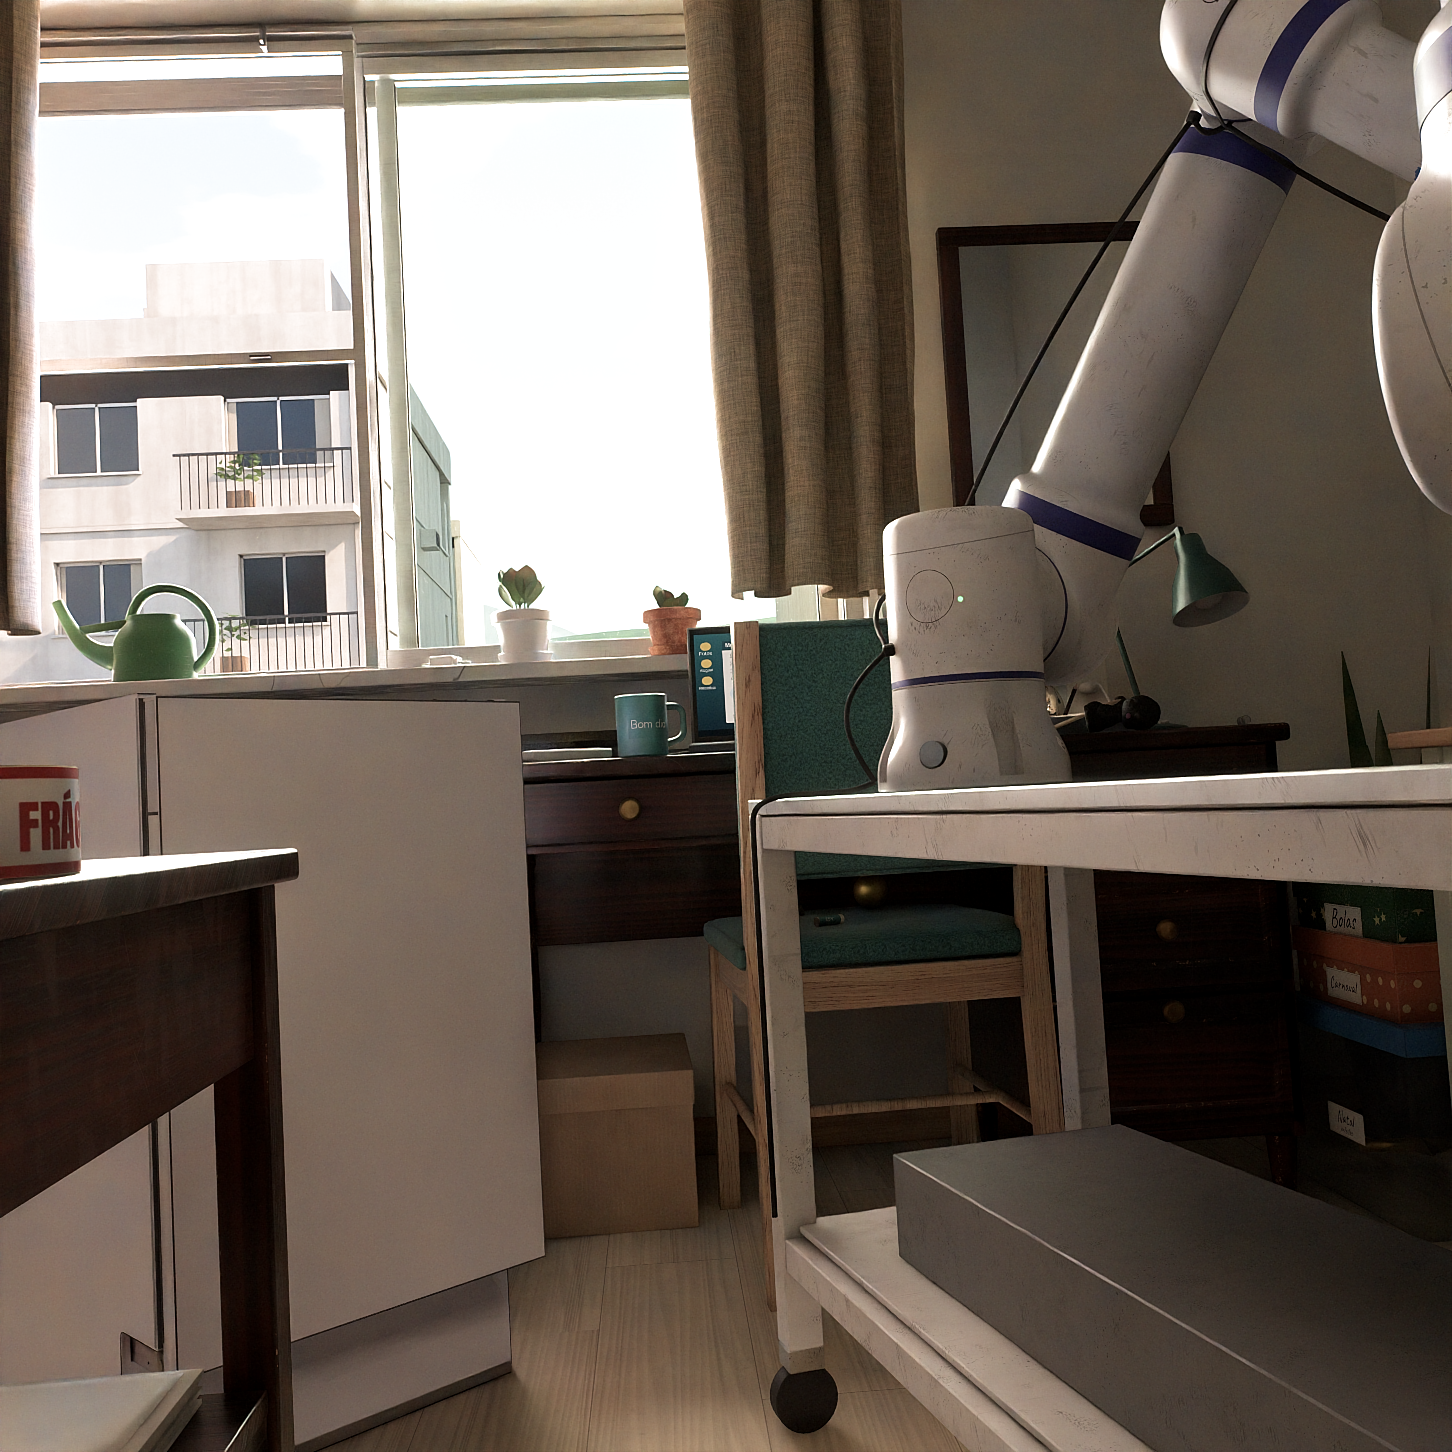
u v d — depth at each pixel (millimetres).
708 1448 1461
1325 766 2794
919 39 2846
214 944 845
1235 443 2827
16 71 2512
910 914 2215
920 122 2835
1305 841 668
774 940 1502
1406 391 616
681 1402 1576
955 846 1042
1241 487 2822
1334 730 2800
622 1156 2220
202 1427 847
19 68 2517
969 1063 2370
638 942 2703
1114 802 826
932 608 1398
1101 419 1494
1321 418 2839
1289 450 2832
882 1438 1461
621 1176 2218
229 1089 913
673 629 2600
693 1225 2221
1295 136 1311
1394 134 1222
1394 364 616
